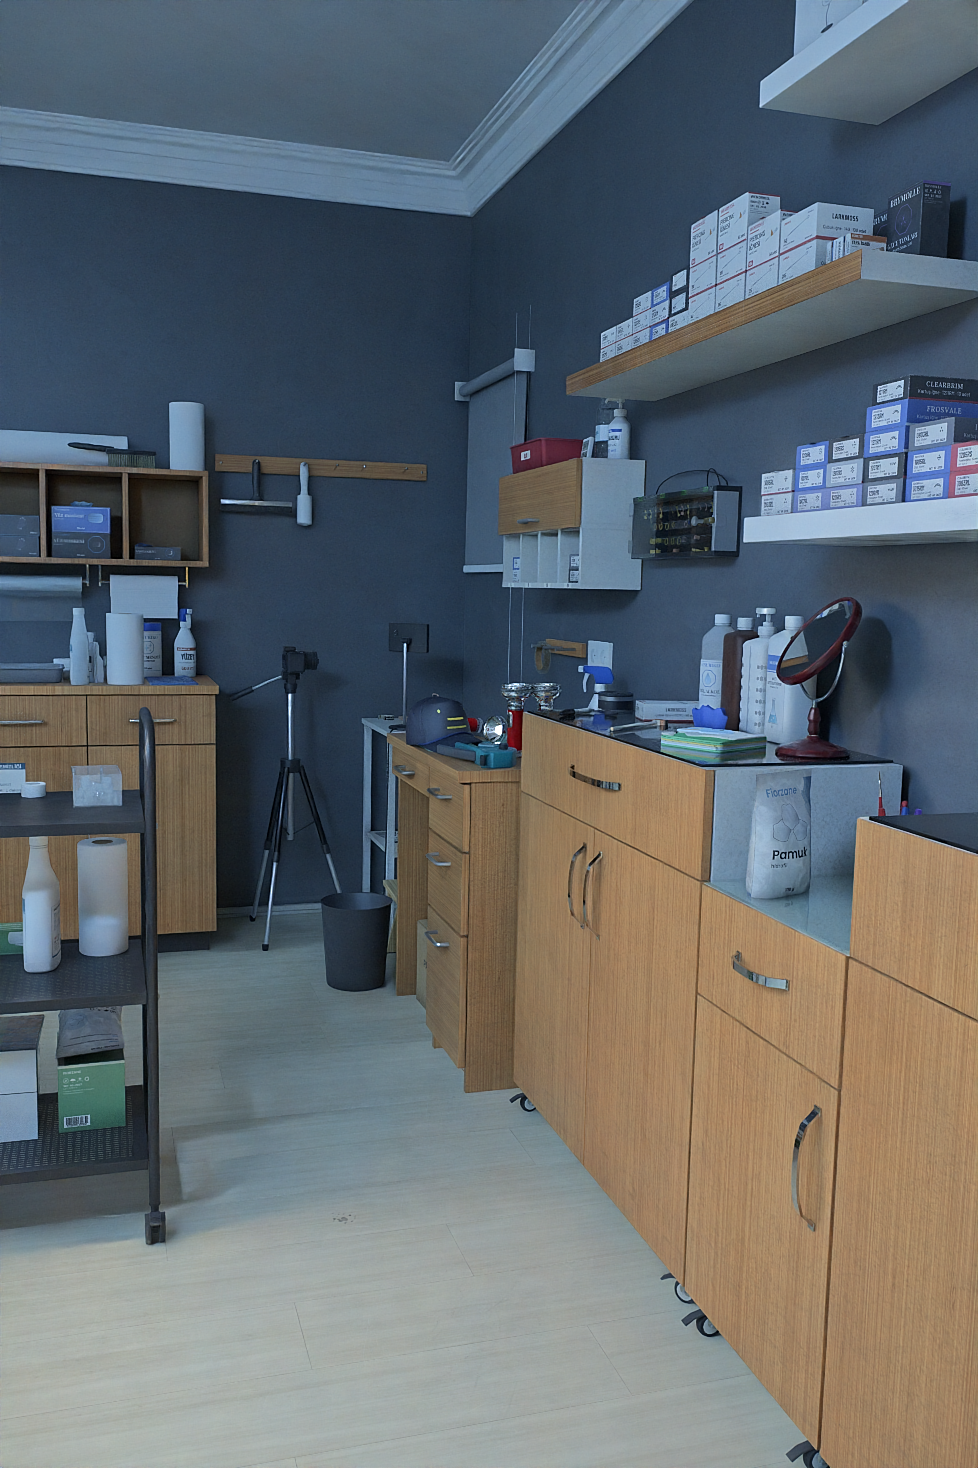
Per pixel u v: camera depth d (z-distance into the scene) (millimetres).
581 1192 2566
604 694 3089
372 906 3952
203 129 4132
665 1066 2163
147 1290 2178
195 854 4079
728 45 2705
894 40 1855
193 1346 2022
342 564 4587
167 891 4067
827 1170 1678
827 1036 1673
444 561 4697
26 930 2379
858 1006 1603
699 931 2038
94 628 4361
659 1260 2312
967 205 1970
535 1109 2970
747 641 2432
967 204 1970
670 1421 1864
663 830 2157
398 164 4380
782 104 2107
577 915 2558
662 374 2706
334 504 4552
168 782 4026
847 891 1987
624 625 3291
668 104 2993
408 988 3775
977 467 1635
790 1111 1767
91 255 4214
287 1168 2644
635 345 2674
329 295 4457
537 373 3915
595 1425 1852
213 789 4071
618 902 2352
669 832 2134
